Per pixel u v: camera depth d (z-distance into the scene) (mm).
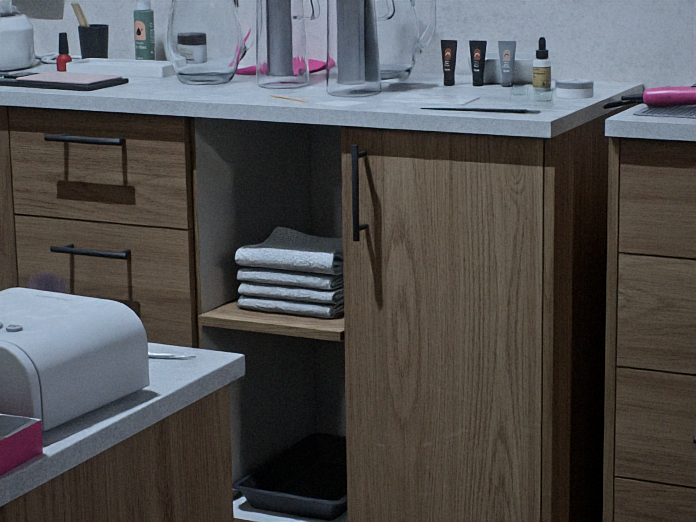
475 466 3170
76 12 3761
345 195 3171
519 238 3041
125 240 3400
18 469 1768
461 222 3082
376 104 3169
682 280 2983
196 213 3341
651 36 3362
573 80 3221
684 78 3351
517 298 3066
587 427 3262
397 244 3146
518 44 3482
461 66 3545
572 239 3098
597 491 3349
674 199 2960
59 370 1876
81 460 1859
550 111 3055
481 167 3044
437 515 3225
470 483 3181
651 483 3084
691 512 3063
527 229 3031
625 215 3004
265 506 3471
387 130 3108
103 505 1922
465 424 3161
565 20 3430
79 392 1907
